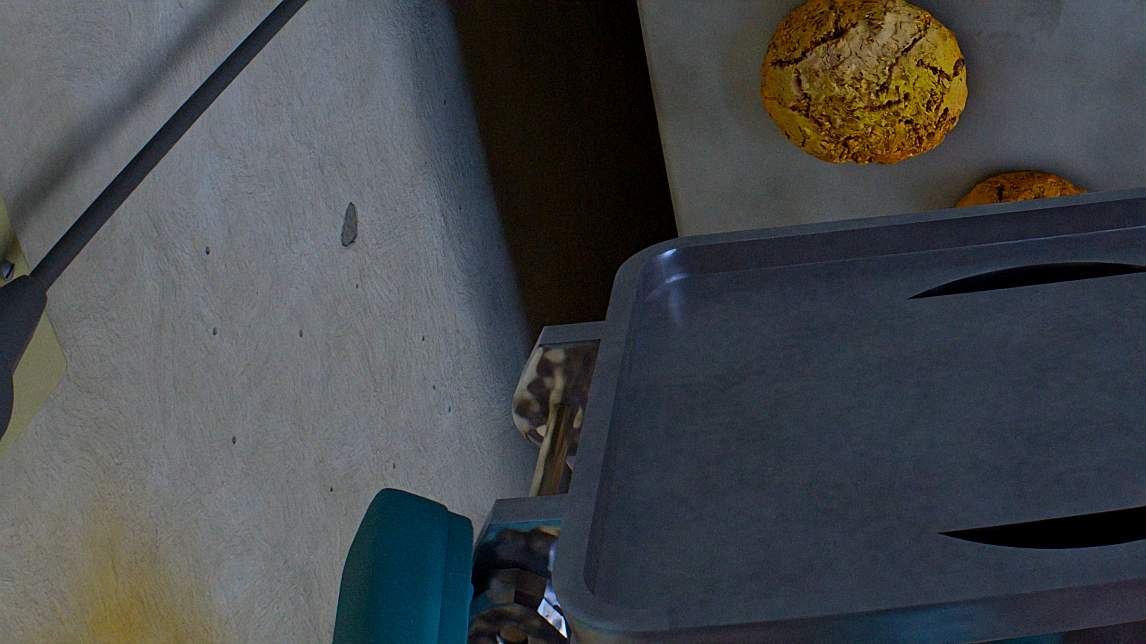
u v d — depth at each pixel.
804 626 0.139
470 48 0.676
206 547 0.425
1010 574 0.142
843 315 0.200
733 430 0.176
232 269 0.458
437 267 0.628
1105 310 0.197
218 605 0.427
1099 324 0.194
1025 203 0.217
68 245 0.336
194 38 0.440
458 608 0.145
